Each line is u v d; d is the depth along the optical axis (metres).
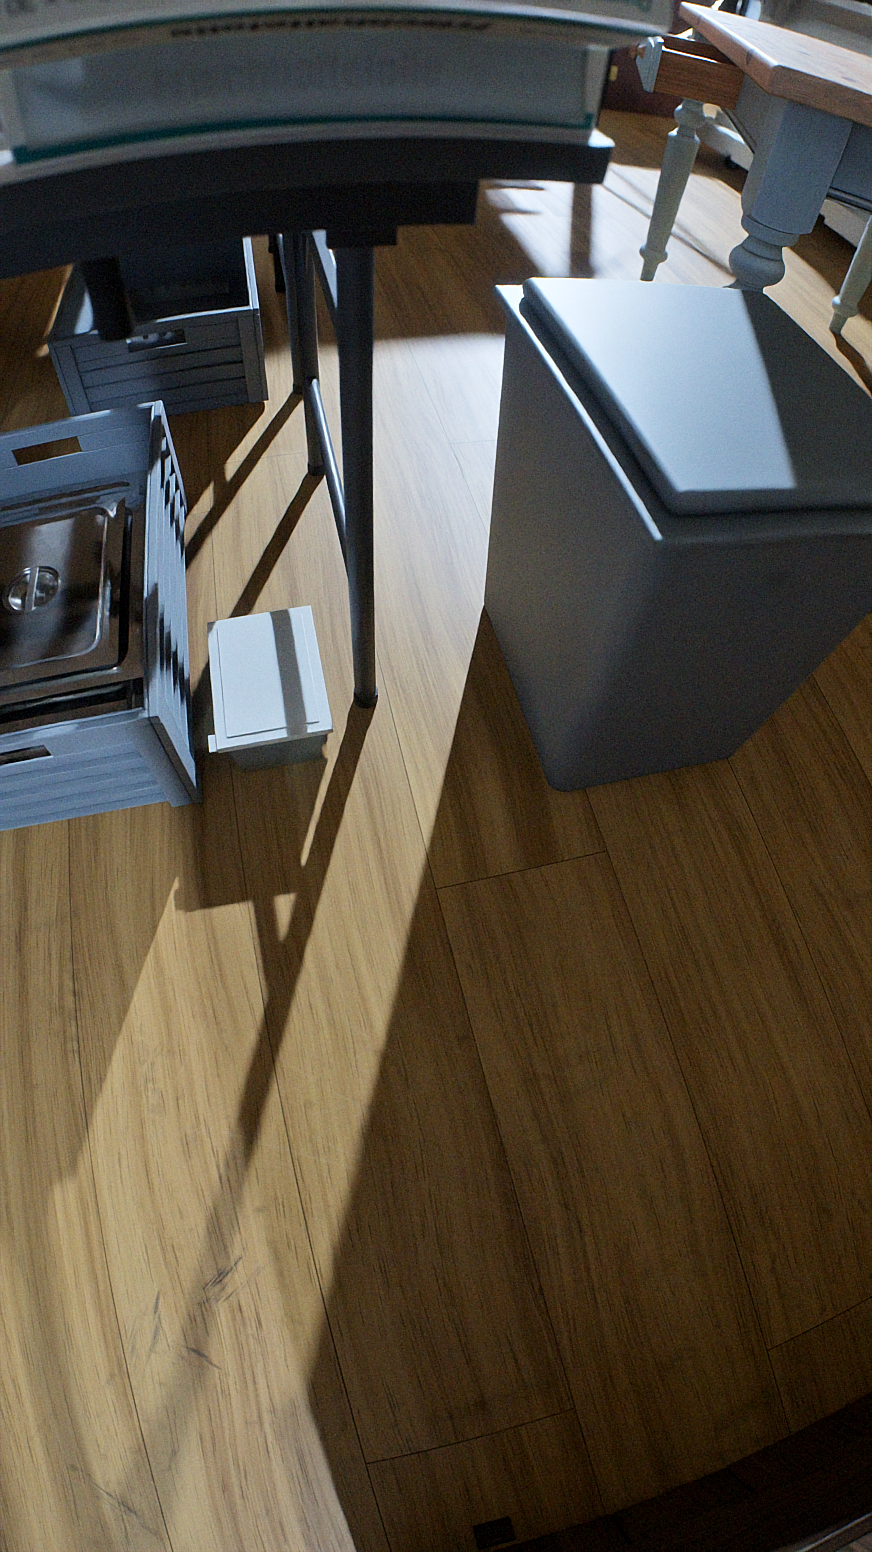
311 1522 0.502
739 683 0.770
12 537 0.915
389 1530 0.504
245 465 1.234
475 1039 0.785
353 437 0.602
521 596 0.888
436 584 1.116
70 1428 0.521
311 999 0.792
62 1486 0.486
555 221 1.992
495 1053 0.778
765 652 0.715
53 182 0.264
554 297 0.638
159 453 0.919
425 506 1.206
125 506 0.975
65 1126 0.688
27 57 0.206
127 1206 0.655
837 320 1.754
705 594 0.587
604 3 0.222
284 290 1.592
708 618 0.625
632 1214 0.695
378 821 0.910
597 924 0.864
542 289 0.646
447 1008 0.800
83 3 0.179
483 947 0.840
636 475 0.531
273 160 0.289
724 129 2.473
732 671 0.738
